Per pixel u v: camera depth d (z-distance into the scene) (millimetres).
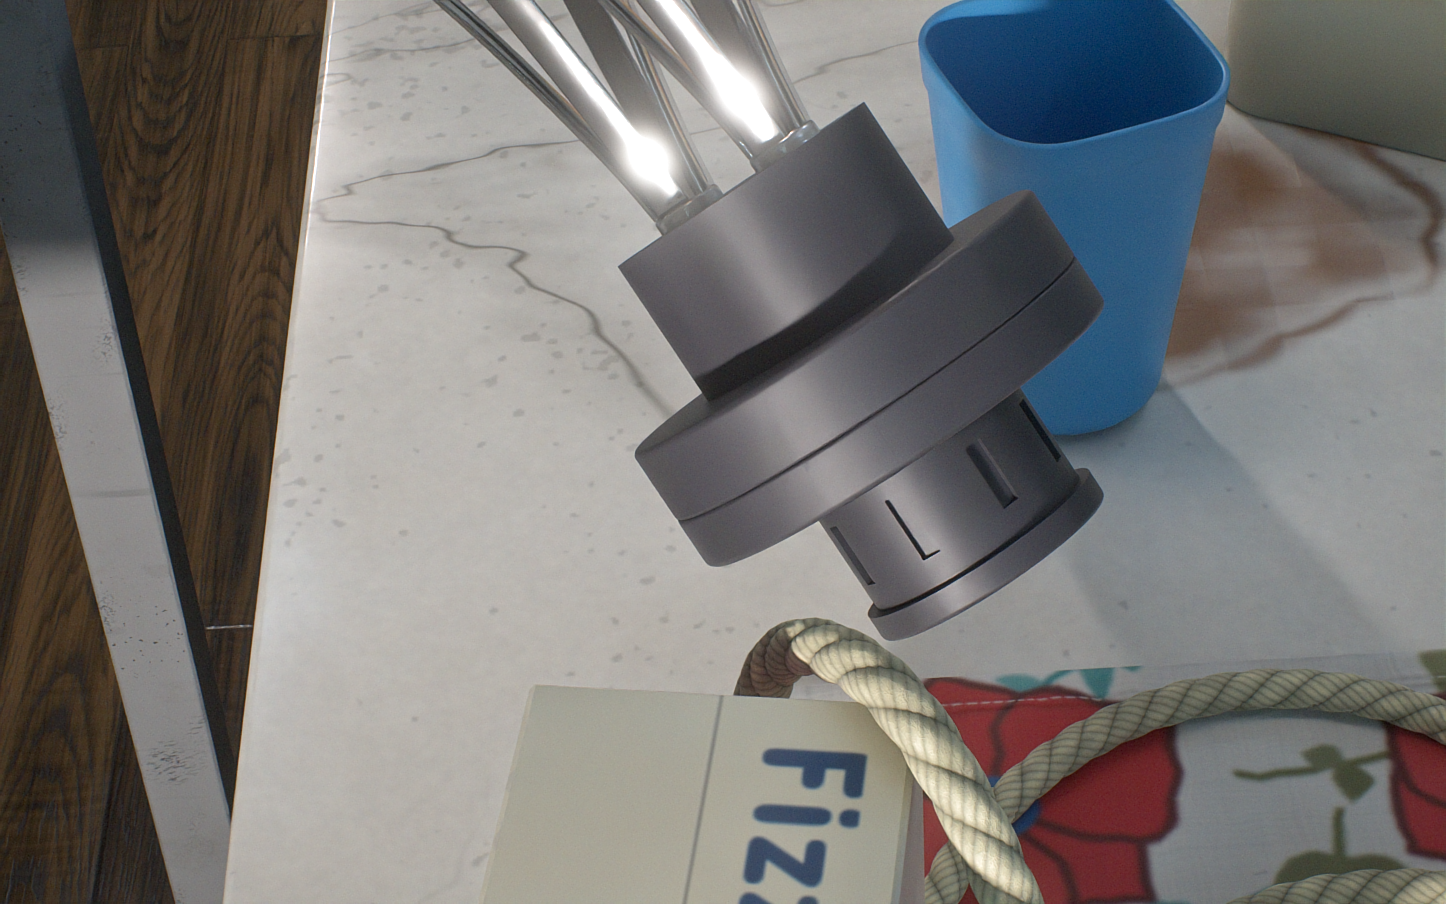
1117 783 665
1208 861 647
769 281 373
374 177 843
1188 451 745
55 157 1241
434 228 825
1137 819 657
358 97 872
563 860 435
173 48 2515
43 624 2015
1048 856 651
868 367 361
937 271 364
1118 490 736
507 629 710
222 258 2301
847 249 373
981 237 368
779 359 377
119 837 1872
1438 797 658
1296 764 667
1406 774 663
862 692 446
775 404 364
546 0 906
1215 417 754
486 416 766
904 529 381
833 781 443
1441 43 806
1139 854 650
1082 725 667
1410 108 822
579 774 447
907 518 381
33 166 1244
